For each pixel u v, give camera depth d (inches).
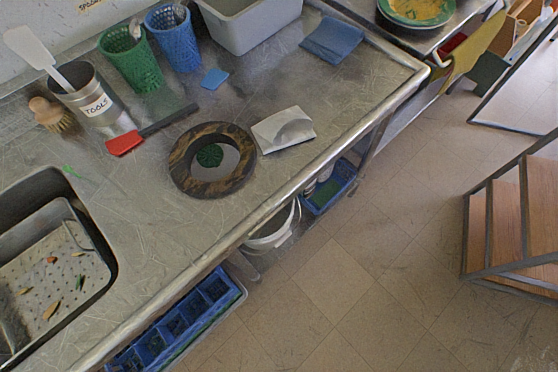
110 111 27.69
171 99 29.81
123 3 28.67
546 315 50.90
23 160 26.91
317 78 30.62
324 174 49.41
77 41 28.05
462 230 58.09
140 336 42.23
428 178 63.41
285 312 52.16
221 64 31.88
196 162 44.20
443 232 58.00
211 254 21.86
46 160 26.85
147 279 21.89
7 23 23.64
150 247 22.98
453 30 32.35
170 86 30.62
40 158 26.96
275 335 50.55
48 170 26.94
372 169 64.73
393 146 67.28
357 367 48.15
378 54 31.99
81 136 27.99
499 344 49.12
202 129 27.24
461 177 63.33
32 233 28.28
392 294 53.09
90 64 26.07
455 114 70.94
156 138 27.67
